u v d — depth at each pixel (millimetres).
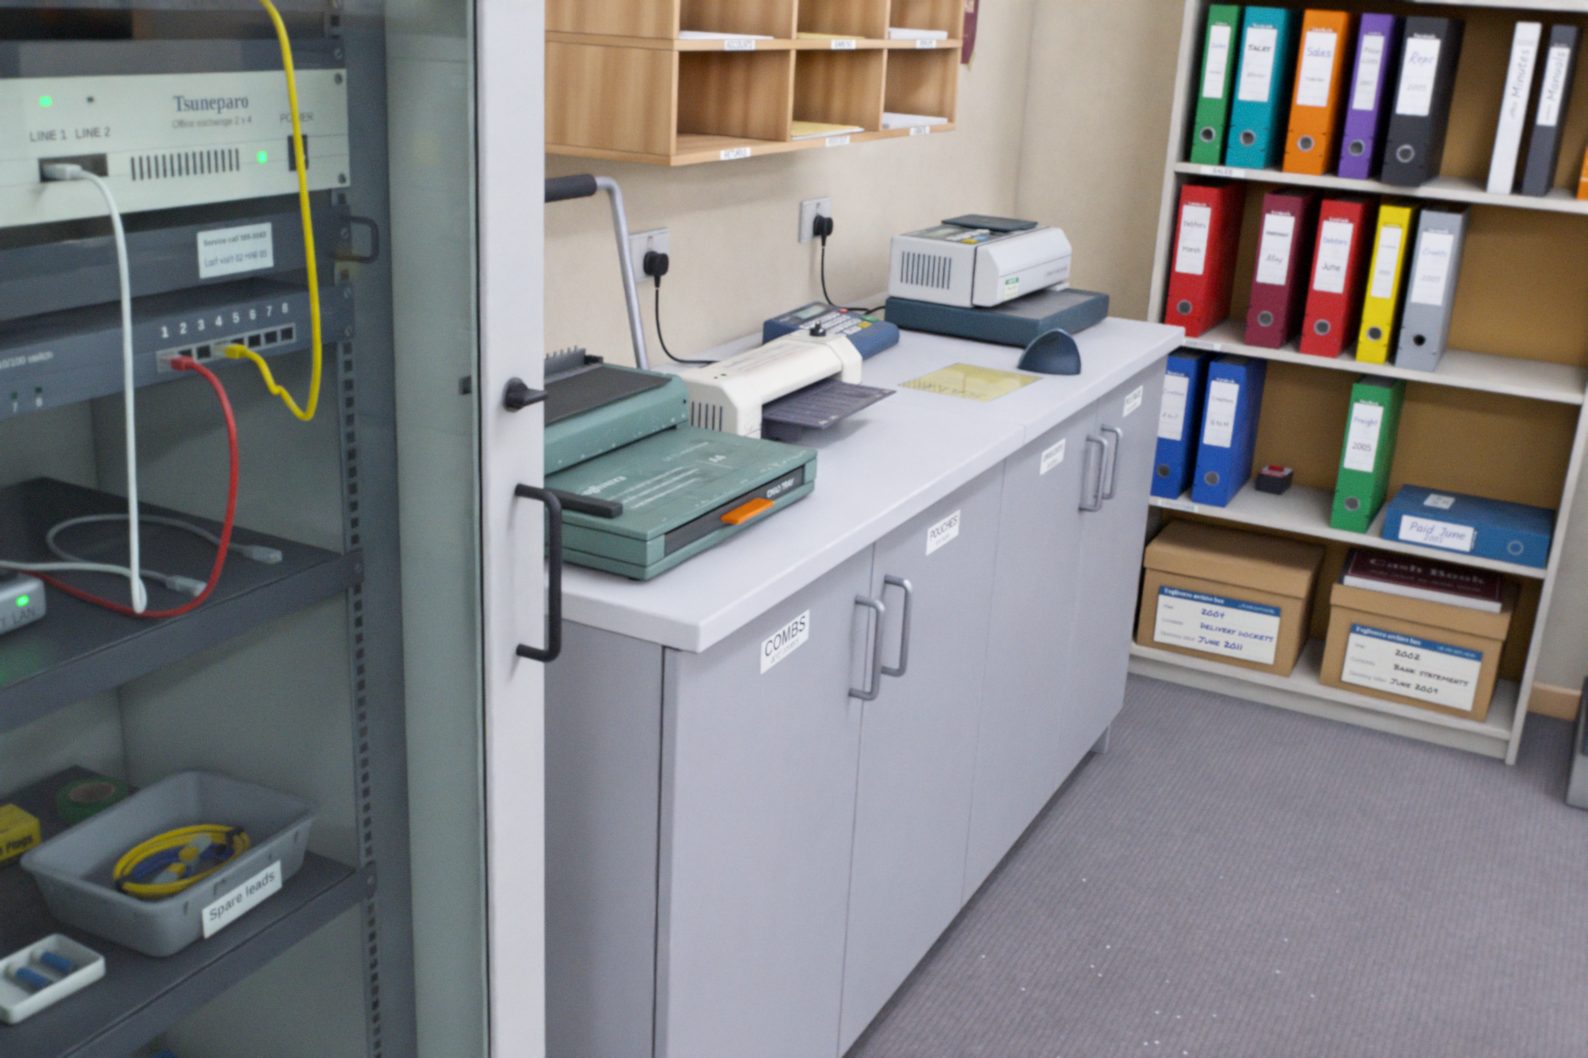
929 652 2144
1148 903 2758
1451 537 3284
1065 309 2808
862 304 3055
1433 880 2879
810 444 2091
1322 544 3722
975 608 2283
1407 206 3310
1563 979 2595
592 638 1553
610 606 1526
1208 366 3577
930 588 2098
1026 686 2600
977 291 2744
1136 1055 2353
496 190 1184
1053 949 2608
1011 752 2597
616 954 1652
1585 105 3230
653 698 1538
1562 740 3478
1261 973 2571
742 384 1998
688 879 1622
